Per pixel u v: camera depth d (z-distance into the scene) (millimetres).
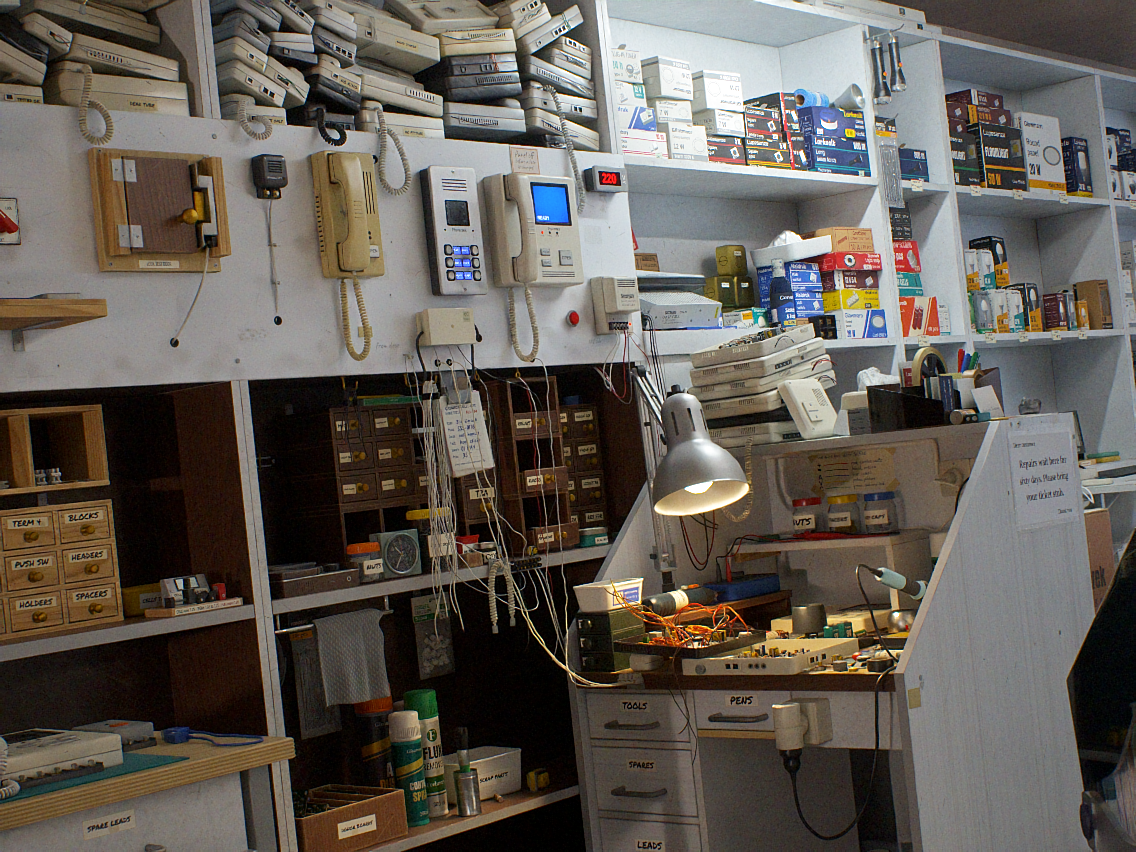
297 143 2806
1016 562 2980
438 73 3127
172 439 2775
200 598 2604
